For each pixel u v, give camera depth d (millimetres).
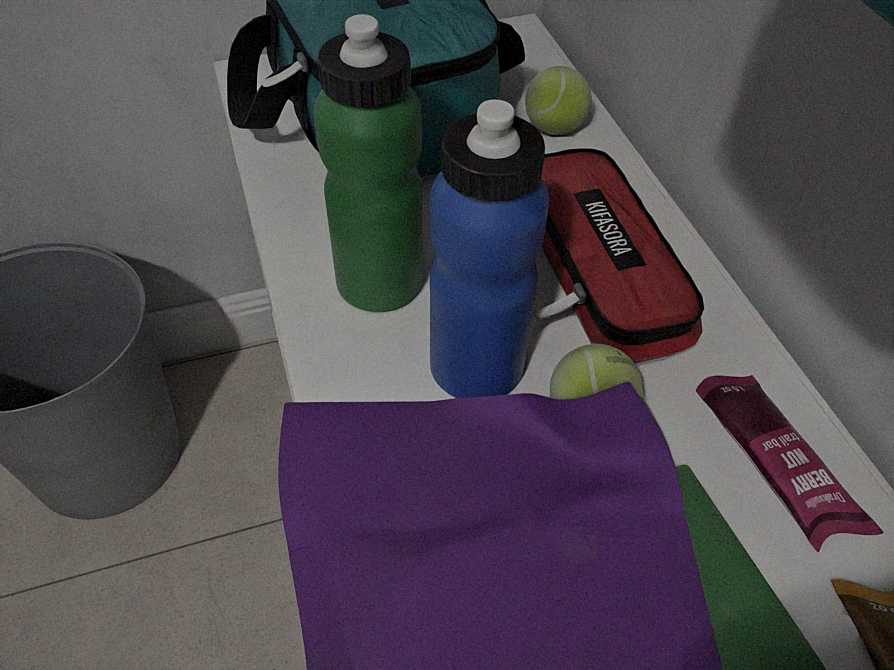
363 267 619
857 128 541
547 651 477
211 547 1037
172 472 1107
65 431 882
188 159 993
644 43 776
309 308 664
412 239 616
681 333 597
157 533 1049
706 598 500
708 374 626
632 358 595
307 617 536
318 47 661
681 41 715
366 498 551
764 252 667
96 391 868
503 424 591
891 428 573
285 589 1003
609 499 539
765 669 474
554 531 524
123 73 889
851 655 492
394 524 540
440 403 602
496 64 708
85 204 997
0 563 1021
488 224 468
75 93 889
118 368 880
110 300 1032
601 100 888
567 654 476
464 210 469
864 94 529
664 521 531
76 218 1008
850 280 578
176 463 1116
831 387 625
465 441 583
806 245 615
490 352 556
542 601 496
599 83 884
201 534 1049
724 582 507
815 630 501
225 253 1123
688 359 636
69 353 1097
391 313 662
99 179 977
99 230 1032
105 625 973
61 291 1026
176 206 1039
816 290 616
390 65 512
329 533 535
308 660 529
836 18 538
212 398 1186
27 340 1049
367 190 565
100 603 990
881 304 555
